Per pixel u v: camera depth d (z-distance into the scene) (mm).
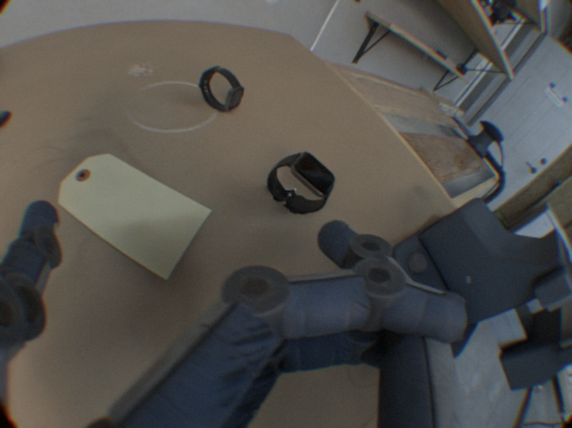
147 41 297
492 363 1201
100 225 127
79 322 92
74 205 124
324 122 301
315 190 157
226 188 185
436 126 739
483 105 1711
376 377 135
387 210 242
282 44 469
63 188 126
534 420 903
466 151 676
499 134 677
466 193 515
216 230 161
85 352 85
